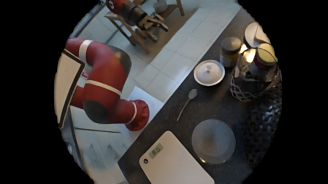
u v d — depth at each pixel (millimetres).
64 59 273
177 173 287
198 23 1698
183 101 382
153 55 1845
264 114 176
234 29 403
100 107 317
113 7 380
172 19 2043
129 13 390
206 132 295
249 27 364
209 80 317
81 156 574
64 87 285
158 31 2068
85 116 963
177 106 385
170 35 1865
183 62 1518
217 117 317
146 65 1822
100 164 655
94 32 2498
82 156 591
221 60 346
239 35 383
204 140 292
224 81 347
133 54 2117
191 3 2023
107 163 710
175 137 331
